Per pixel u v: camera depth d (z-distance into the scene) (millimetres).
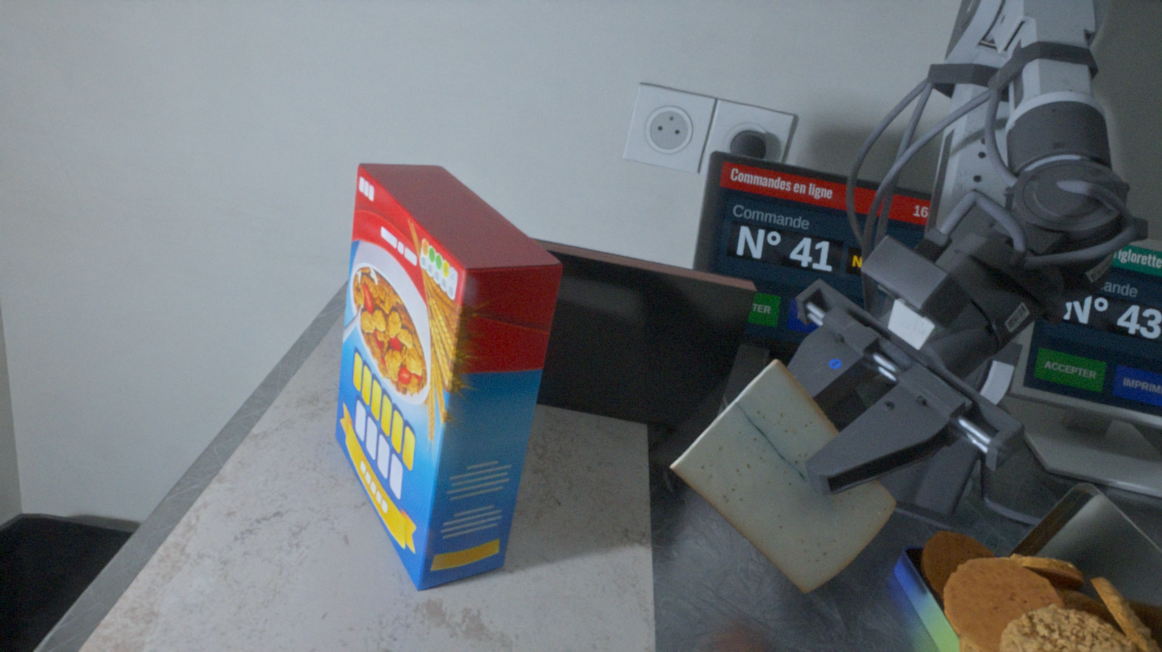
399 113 894
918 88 695
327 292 984
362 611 466
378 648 446
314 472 566
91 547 1022
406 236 461
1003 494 726
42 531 1011
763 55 855
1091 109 524
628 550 558
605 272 648
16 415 1073
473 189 925
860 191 777
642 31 850
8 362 1041
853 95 868
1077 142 505
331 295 986
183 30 868
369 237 511
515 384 453
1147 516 742
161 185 938
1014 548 607
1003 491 730
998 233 484
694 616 516
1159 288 783
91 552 1025
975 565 522
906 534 641
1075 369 776
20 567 1020
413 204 470
